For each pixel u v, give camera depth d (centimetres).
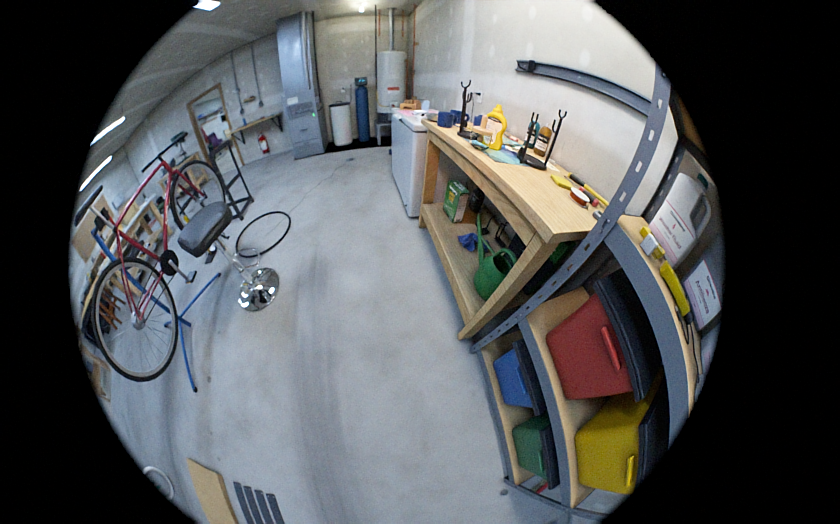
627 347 18.5
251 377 84.9
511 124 90.0
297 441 65.9
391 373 94.8
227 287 123.8
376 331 110.0
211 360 85.2
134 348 59.1
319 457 61.8
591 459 15.0
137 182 158.2
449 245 117.3
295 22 95.2
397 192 201.3
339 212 179.4
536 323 54.6
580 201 41.5
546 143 63.7
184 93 110.1
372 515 39.6
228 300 116.6
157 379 56.4
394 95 240.8
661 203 19.3
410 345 104.9
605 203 43.0
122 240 68.7
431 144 107.0
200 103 255.3
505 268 90.0
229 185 149.4
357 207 184.0
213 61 98.2
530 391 51.2
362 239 156.3
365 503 45.3
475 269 106.1
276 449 59.9
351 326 111.4
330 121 301.0
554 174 56.2
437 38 116.5
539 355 48.1
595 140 41.2
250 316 110.5
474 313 89.4
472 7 48.5
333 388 88.0
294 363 94.7
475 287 97.6
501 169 50.5
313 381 89.4
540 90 56.2
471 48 84.5
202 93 139.6
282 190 214.7
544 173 54.6
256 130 264.4
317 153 288.8
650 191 23.2
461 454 64.4
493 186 56.9
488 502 40.3
